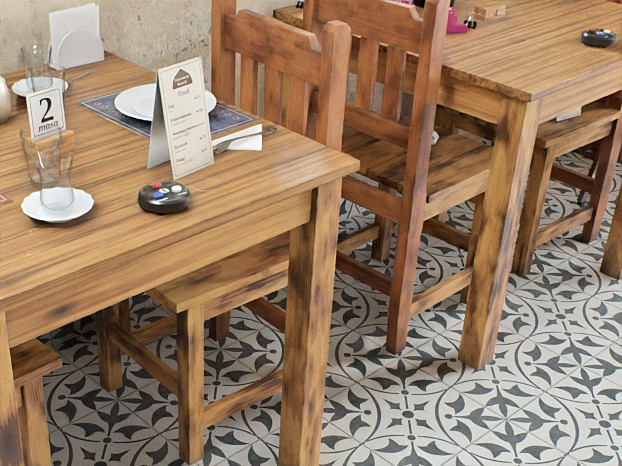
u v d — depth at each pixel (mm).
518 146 2153
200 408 2089
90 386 2389
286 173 1689
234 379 2426
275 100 2078
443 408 2346
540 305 2752
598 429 2291
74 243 1460
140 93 1953
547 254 3006
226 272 1995
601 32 2357
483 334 2420
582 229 3152
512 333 2628
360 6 2215
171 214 1548
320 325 1909
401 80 2212
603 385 2438
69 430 2247
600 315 2715
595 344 2592
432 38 2082
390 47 2198
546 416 2328
